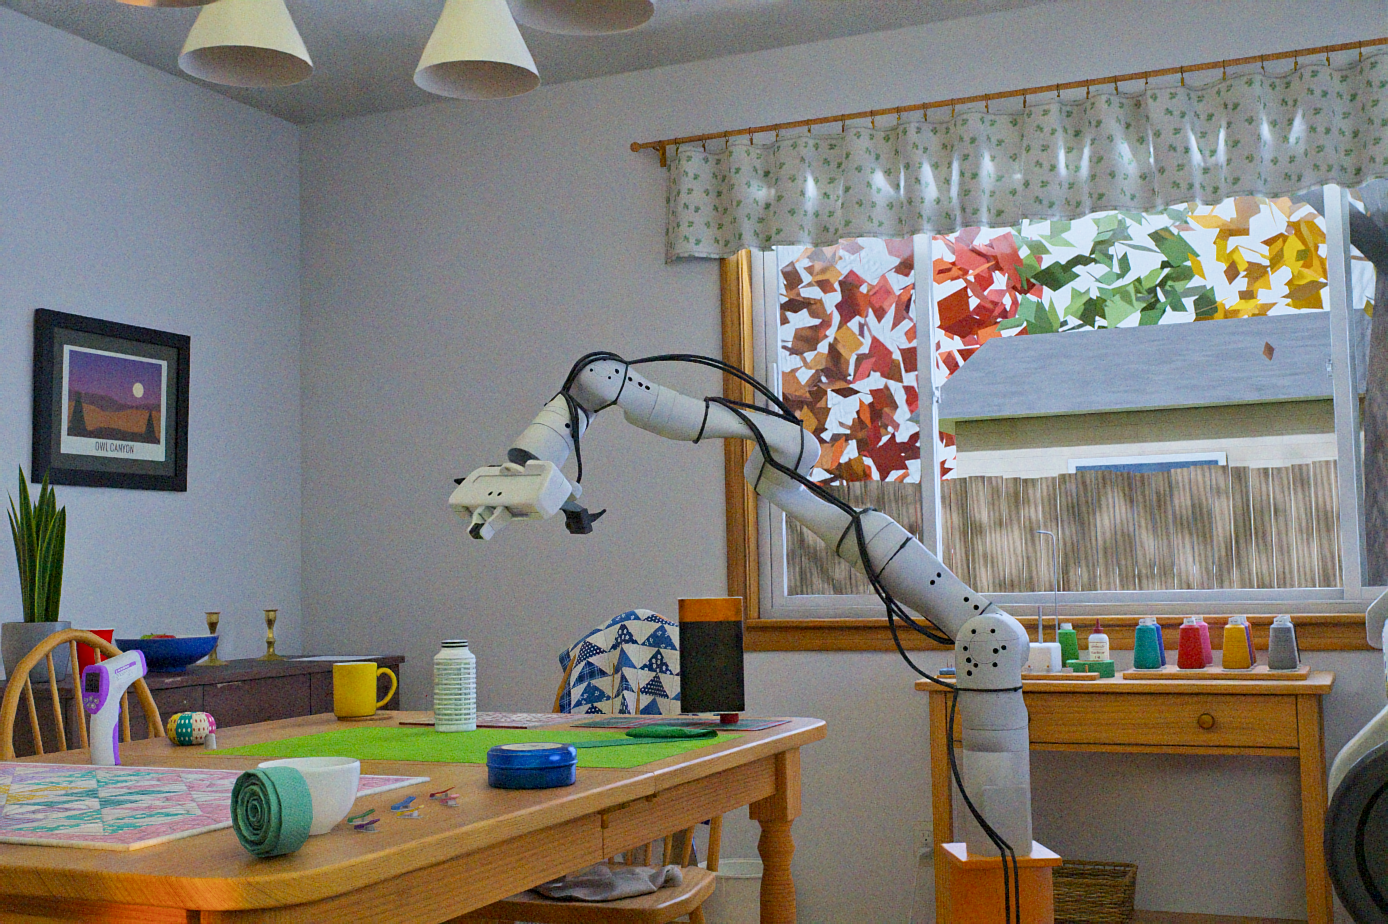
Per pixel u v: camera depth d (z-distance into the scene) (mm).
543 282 4517
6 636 3532
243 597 4549
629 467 4374
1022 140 3959
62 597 3924
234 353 4565
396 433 4688
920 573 2268
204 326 4452
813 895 4093
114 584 4088
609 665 3174
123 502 4131
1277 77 3724
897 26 4119
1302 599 3744
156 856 1462
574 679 3155
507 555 4513
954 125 3993
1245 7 3788
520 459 2262
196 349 4417
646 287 4385
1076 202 3900
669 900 2722
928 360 4115
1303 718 3257
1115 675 3609
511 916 2741
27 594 3574
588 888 2771
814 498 2383
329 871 1391
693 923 2987
